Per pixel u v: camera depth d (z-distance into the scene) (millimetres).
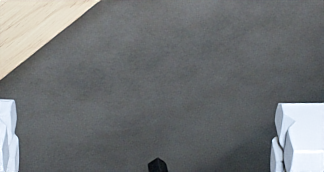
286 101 1981
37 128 1898
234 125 2008
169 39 1779
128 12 1707
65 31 1714
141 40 1767
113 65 1803
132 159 2031
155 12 1720
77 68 1791
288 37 1835
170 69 1841
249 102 1961
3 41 535
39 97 1831
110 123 1928
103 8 1689
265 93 1948
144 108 1913
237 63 1864
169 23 1747
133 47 1777
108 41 1753
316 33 1841
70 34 1722
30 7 520
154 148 2016
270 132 2050
